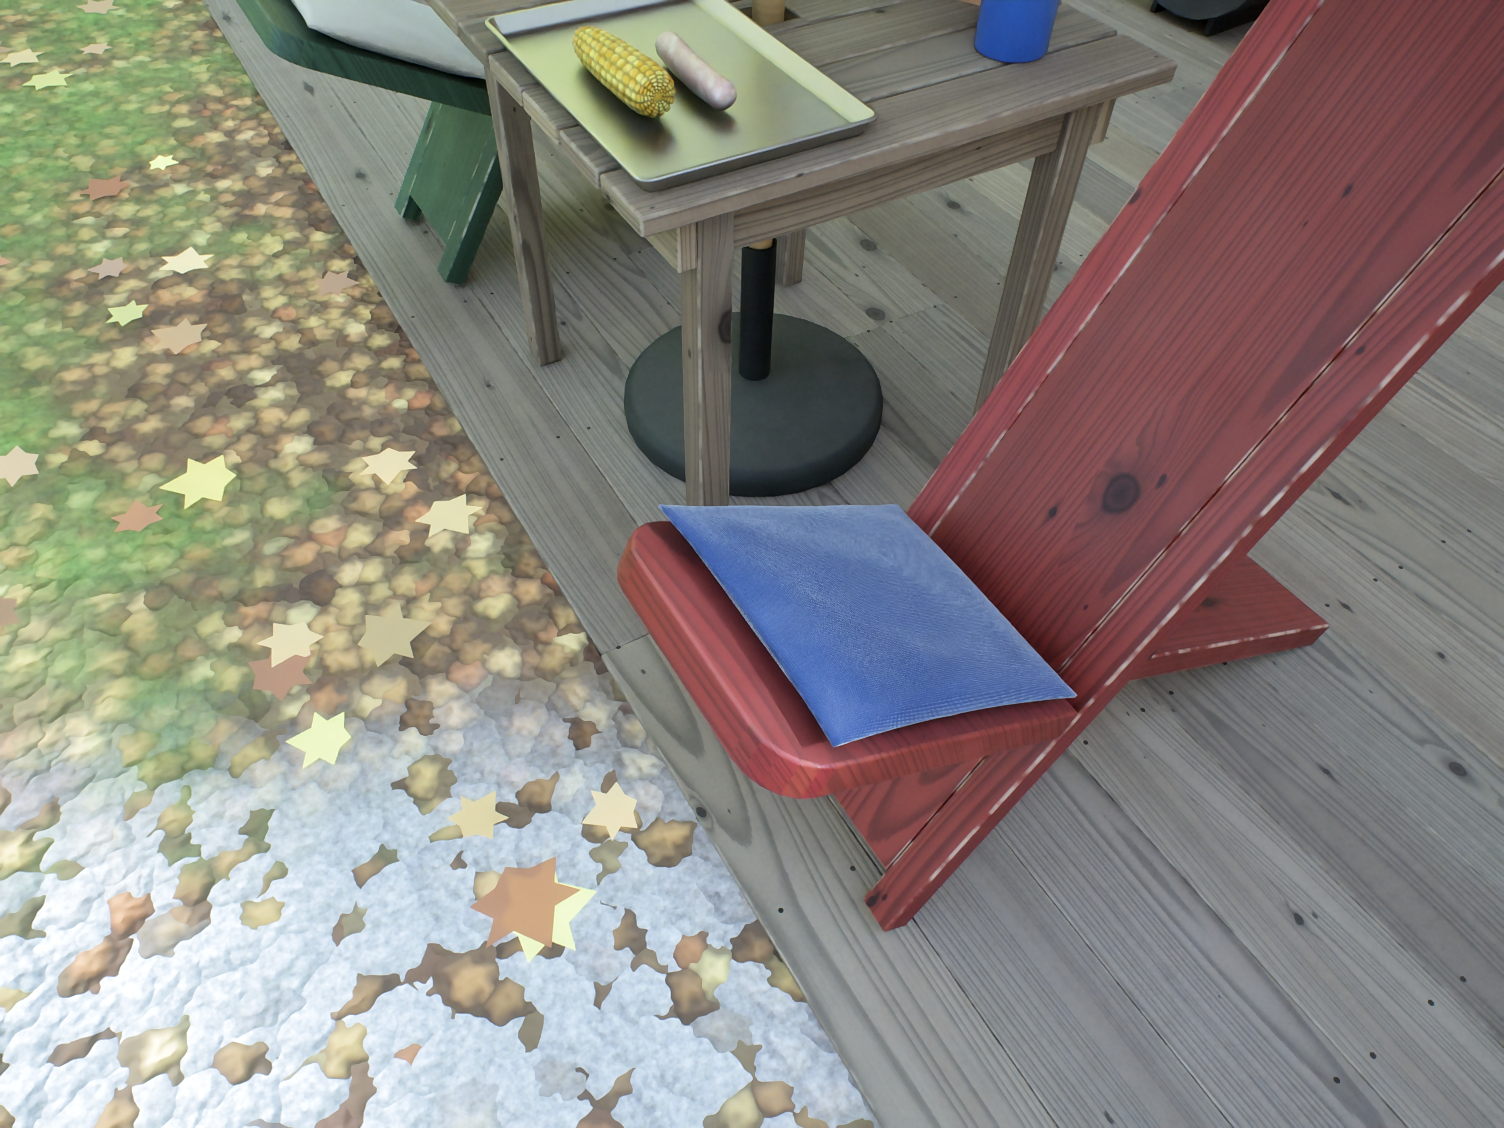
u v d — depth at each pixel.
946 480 1.078
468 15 1.223
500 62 1.145
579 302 1.875
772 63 1.154
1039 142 1.199
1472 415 1.713
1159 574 0.914
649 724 1.299
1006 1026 1.073
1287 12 0.861
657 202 0.966
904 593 0.896
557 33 1.193
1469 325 1.872
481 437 1.637
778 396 1.605
